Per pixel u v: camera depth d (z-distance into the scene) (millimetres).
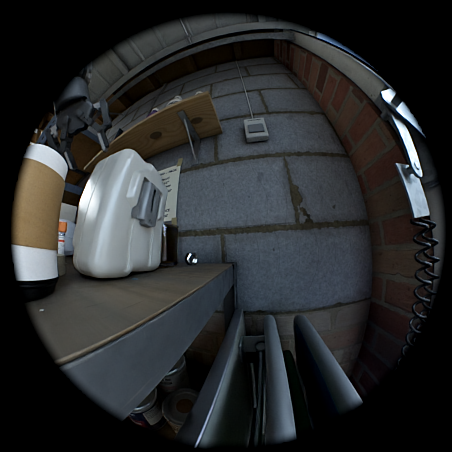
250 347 189
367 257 232
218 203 348
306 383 110
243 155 352
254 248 310
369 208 233
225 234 331
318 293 257
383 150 143
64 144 93
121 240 114
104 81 318
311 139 309
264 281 293
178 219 371
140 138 342
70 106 66
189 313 87
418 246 90
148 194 152
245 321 288
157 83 646
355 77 114
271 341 122
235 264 288
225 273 206
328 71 171
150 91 727
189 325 83
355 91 135
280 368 78
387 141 122
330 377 53
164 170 415
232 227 330
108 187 103
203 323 107
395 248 151
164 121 299
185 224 363
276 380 65
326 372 60
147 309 60
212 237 338
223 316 302
